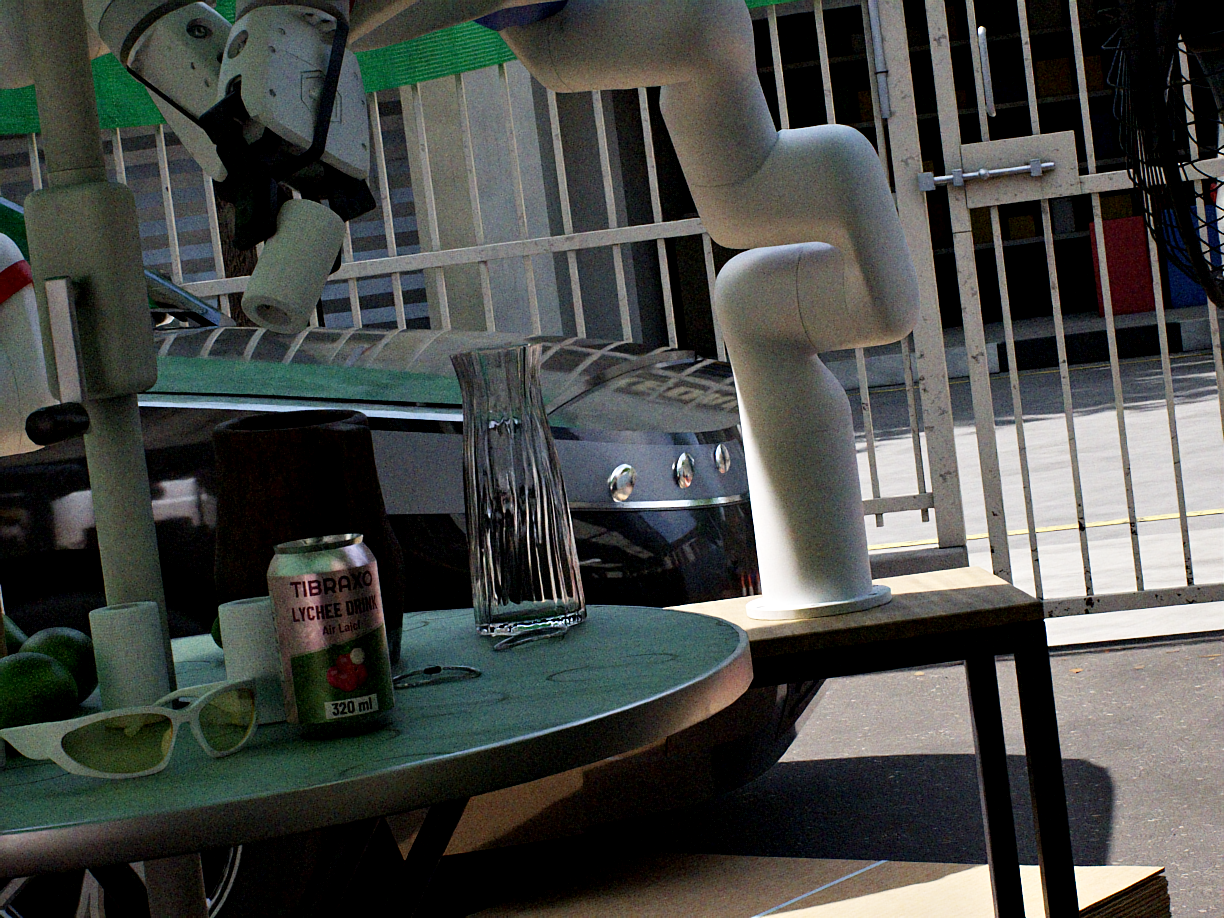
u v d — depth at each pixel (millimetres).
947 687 6197
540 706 1777
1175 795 4843
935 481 6594
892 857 4651
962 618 2429
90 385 1924
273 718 1843
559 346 4899
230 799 1589
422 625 2250
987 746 2703
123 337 1922
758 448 2528
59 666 1860
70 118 1930
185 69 2149
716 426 4267
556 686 1850
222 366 4335
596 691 1808
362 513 1982
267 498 2008
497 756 1656
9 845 1576
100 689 1913
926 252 6553
